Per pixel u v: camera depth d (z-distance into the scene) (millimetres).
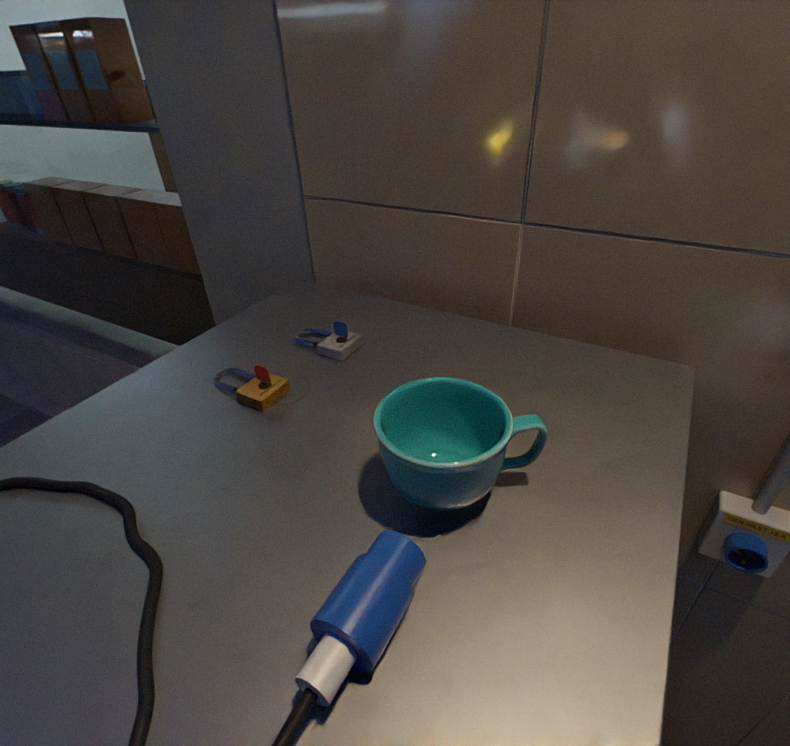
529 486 444
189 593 367
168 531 416
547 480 450
